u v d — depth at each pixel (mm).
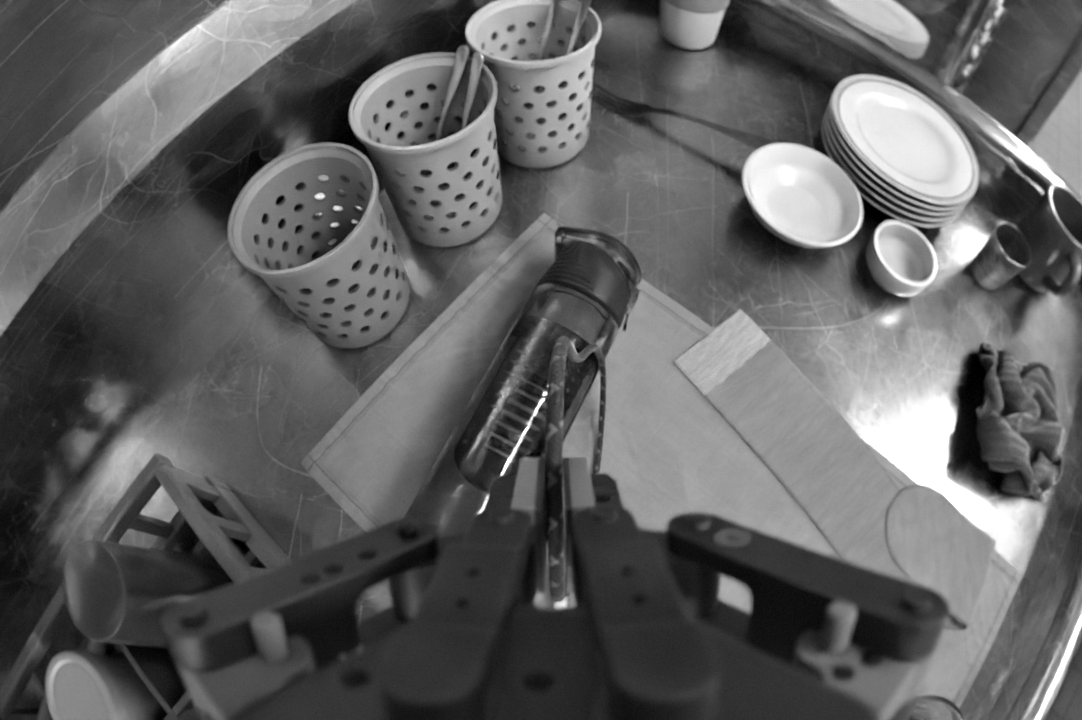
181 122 305
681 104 564
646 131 548
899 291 446
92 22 220
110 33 236
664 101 566
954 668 328
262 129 366
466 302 473
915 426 416
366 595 381
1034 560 356
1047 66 926
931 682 327
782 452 412
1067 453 392
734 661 66
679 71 588
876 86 509
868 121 498
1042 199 420
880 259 442
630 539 104
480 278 482
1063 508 371
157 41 270
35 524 343
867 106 506
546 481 151
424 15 416
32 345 282
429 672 56
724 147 538
